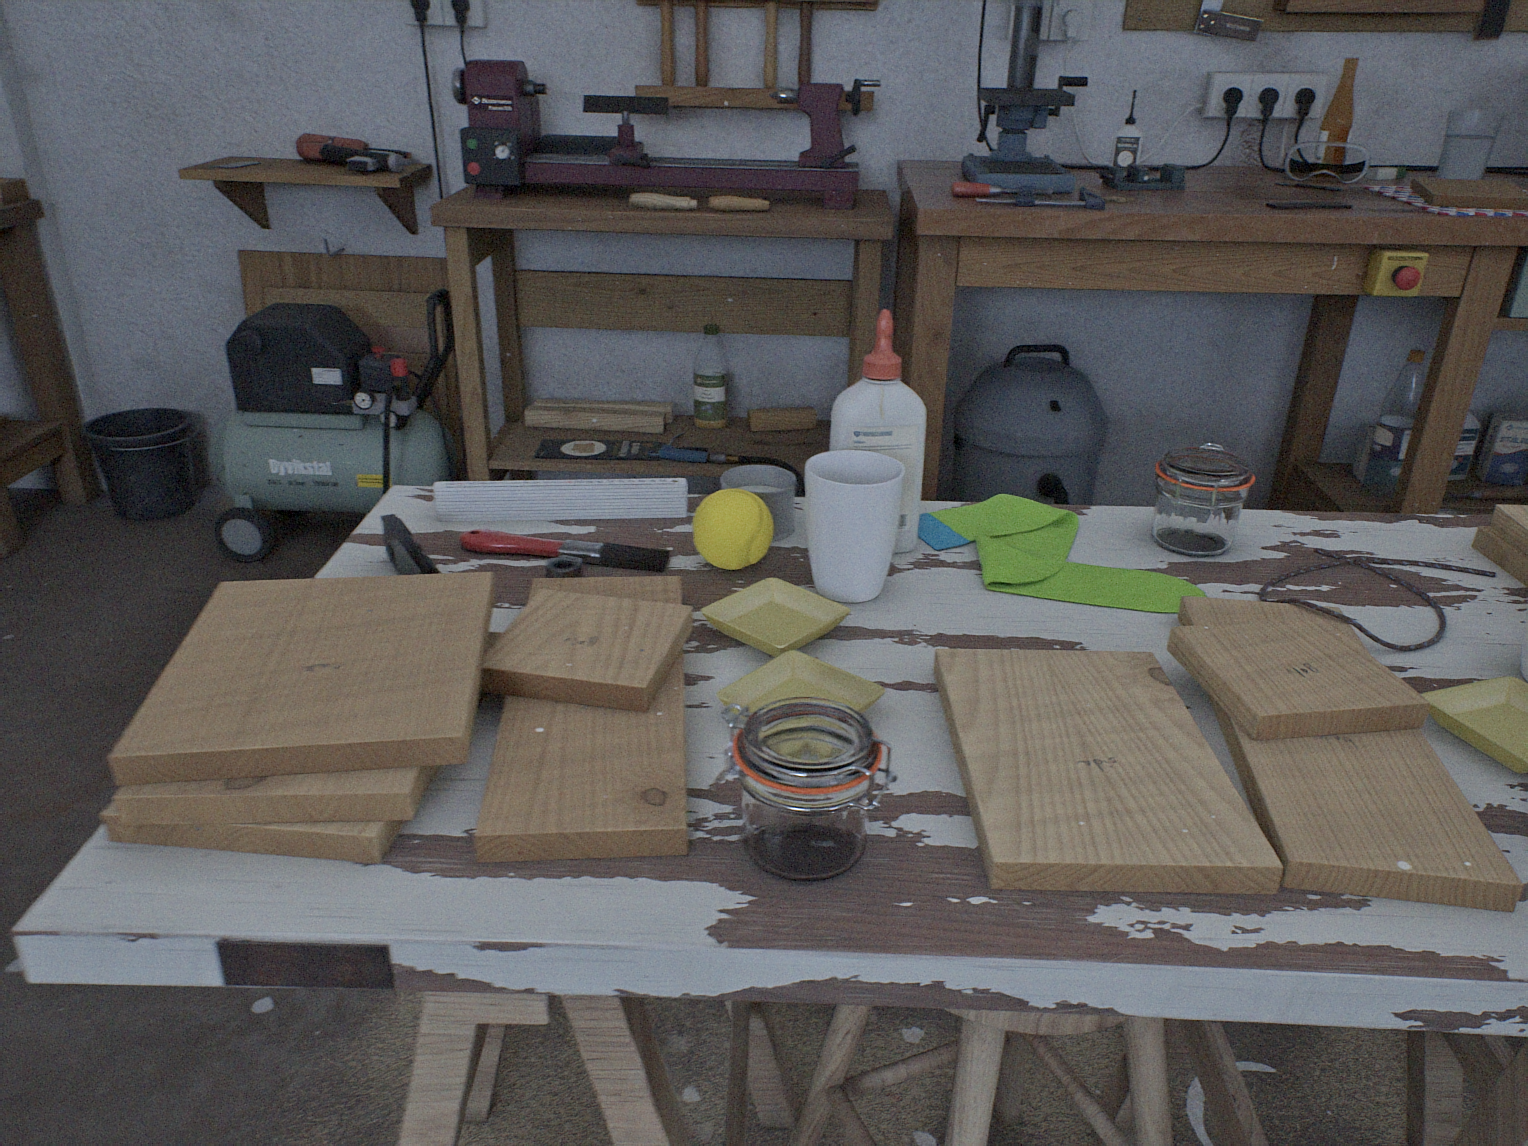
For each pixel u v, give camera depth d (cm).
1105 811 70.4
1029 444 259.8
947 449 301.6
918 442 103.0
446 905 65.0
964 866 68.7
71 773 199.9
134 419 300.0
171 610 251.8
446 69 268.2
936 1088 145.5
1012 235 210.9
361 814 67.9
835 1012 116.7
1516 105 262.4
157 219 285.7
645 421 279.6
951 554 107.3
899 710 83.6
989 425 263.0
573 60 266.2
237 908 64.6
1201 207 214.7
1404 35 257.4
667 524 112.1
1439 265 214.0
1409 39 257.6
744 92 260.7
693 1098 143.5
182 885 66.2
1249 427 295.8
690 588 100.1
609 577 97.1
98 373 303.0
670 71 261.6
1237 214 208.1
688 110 269.5
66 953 63.6
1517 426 271.7
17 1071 146.2
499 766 73.2
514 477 298.8
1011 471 264.3
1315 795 72.3
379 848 67.7
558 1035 151.7
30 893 174.0
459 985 64.0
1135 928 64.5
